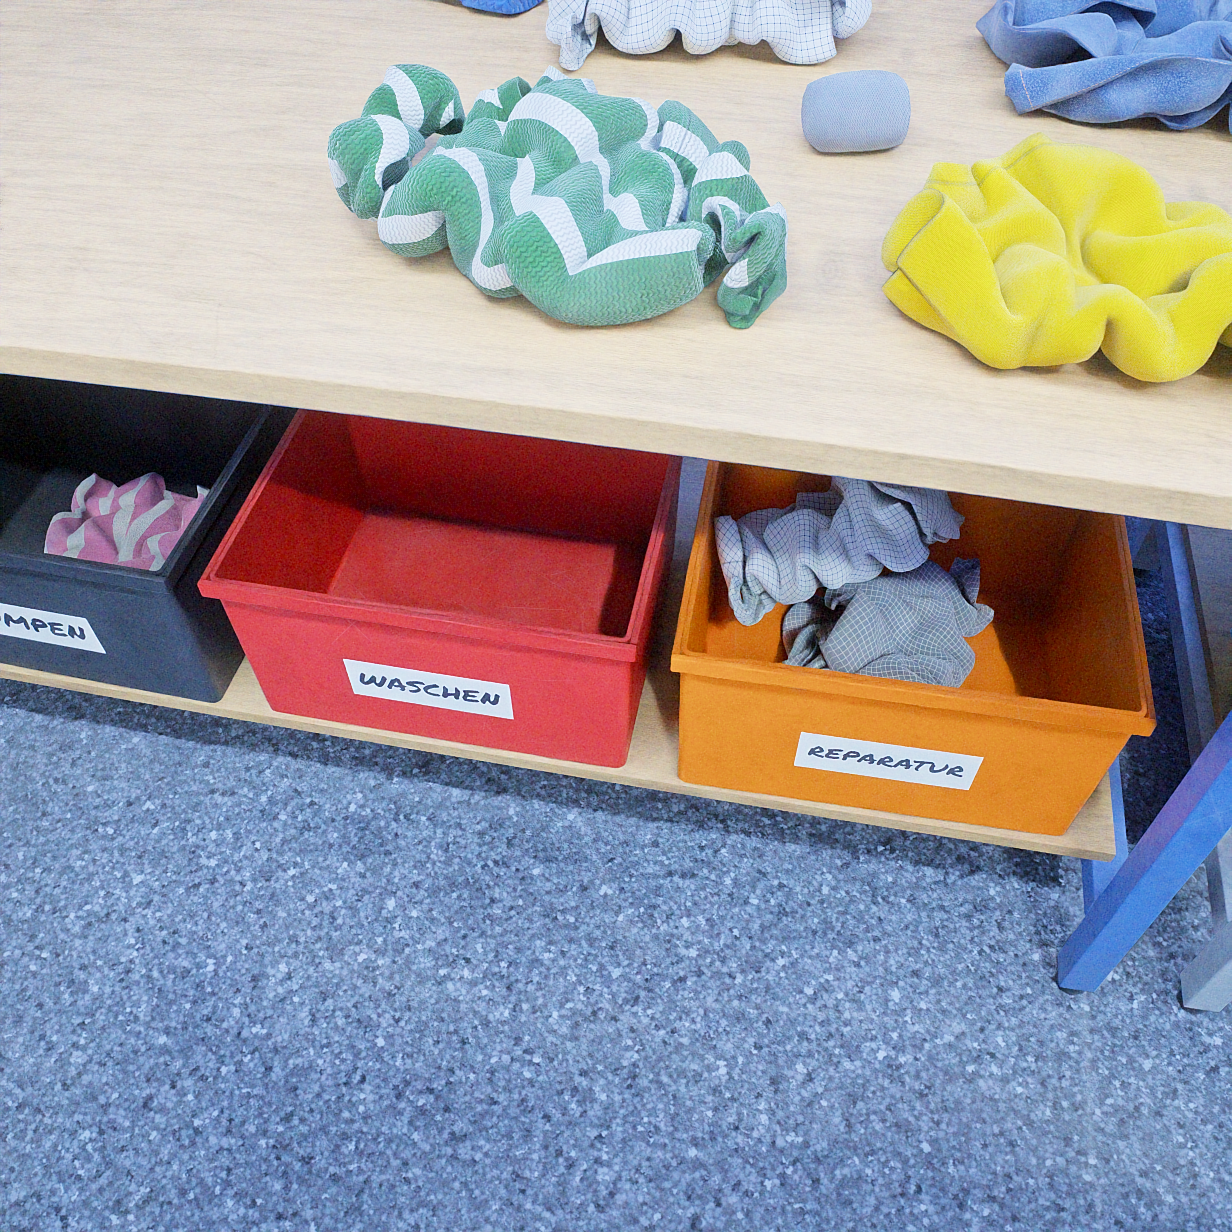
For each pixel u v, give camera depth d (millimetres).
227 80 1099
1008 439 747
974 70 1109
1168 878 1153
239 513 1316
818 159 988
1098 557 1344
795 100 1063
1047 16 1059
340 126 819
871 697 1167
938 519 1267
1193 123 1020
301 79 1098
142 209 941
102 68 1124
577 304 790
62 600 1339
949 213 746
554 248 776
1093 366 799
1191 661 1527
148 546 1558
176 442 1663
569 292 785
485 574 1597
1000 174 819
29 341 822
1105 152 819
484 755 1416
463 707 1348
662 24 1069
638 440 776
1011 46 1044
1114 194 826
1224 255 730
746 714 1244
